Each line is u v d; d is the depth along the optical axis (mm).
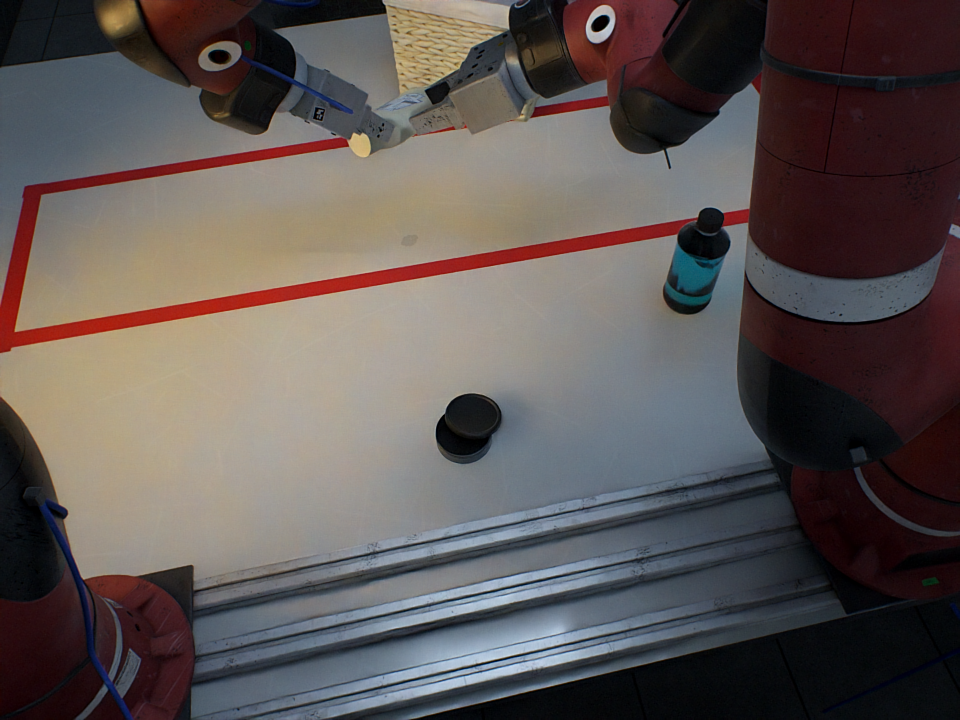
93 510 861
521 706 1373
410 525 840
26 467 490
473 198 1150
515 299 1029
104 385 964
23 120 1296
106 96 1331
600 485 862
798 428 480
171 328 1016
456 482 869
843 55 323
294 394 947
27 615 501
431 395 941
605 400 929
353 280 1058
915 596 734
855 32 315
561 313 1012
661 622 742
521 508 848
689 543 788
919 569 748
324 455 895
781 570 798
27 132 1276
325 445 903
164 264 1086
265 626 779
